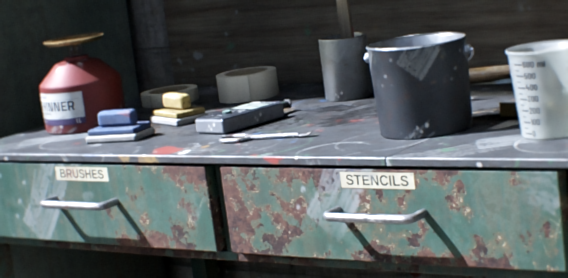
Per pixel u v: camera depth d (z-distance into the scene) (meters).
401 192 1.898
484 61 2.457
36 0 2.755
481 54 2.458
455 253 1.867
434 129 1.989
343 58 2.407
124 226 2.229
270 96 2.582
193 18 2.834
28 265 2.739
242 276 2.967
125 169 2.200
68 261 2.827
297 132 2.138
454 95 1.992
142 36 2.988
